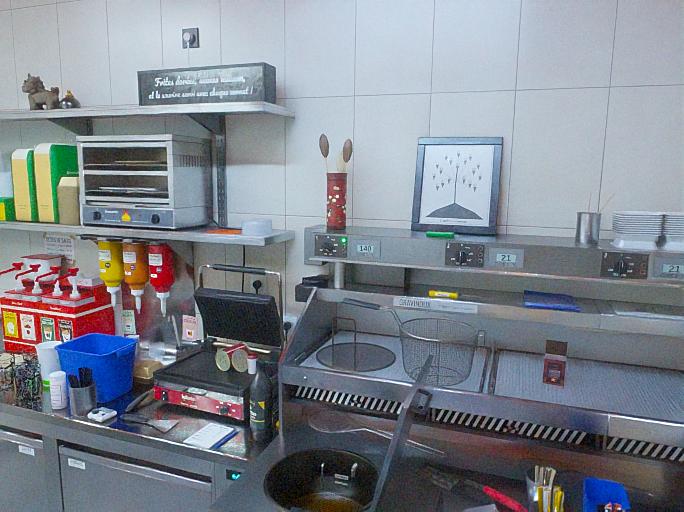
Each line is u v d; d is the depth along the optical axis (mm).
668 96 1708
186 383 1956
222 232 2055
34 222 2382
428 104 1975
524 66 1842
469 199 1915
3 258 2882
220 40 2229
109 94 2469
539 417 1454
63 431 1955
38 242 2773
